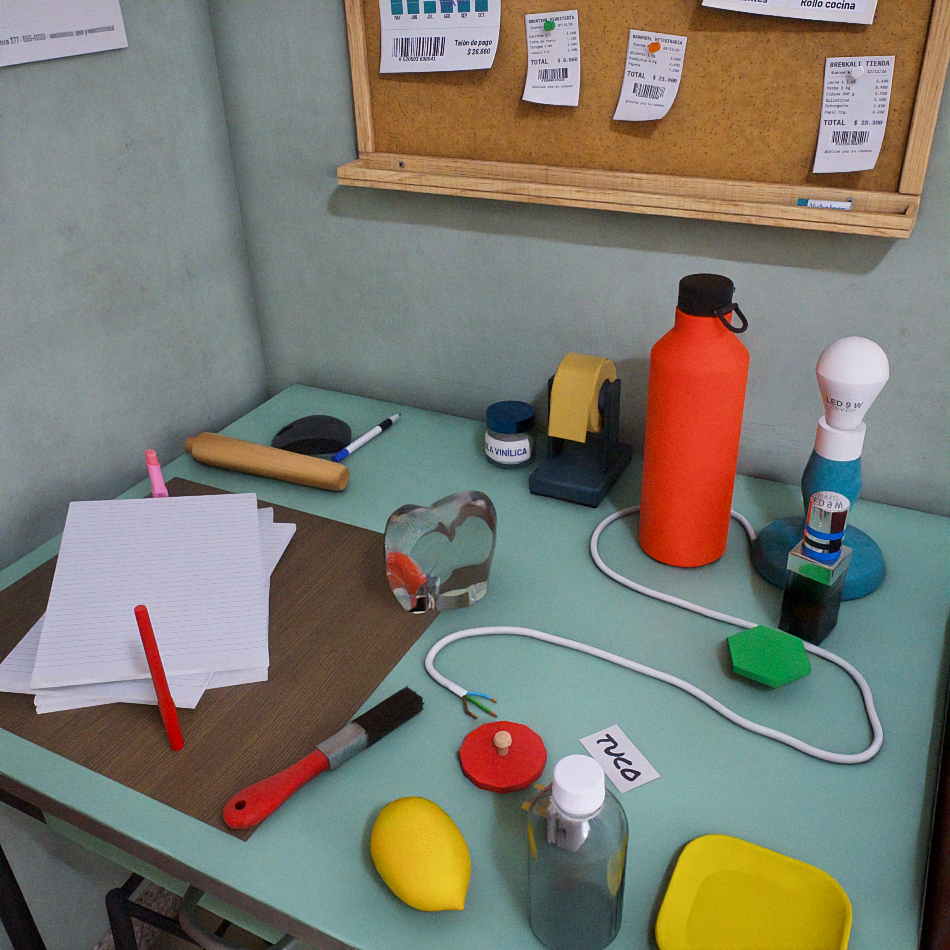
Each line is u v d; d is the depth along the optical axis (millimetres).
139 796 706
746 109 902
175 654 805
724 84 901
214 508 995
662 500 901
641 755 723
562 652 829
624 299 1062
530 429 1207
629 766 714
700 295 808
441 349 1213
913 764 708
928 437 977
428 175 1034
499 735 712
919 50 816
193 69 1135
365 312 1242
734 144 922
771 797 686
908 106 839
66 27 964
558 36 951
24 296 993
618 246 1036
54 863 1204
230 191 1235
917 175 855
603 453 1041
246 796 682
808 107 877
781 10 835
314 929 609
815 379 1003
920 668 797
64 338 1050
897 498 1023
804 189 905
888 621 851
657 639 840
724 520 915
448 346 1206
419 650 838
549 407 1045
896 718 749
